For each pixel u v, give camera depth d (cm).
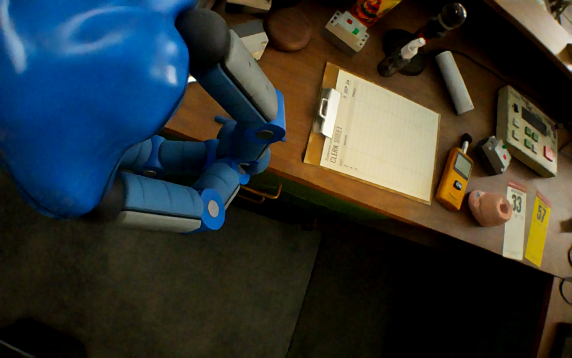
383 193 71.0
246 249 150.0
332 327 155.1
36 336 102.6
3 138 6.7
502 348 93.5
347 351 155.1
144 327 131.6
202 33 9.2
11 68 6.1
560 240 89.1
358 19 75.2
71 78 6.7
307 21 69.8
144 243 137.9
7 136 6.7
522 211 84.1
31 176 7.5
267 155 17.2
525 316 90.7
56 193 7.9
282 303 150.4
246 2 64.5
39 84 6.4
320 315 154.4
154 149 16.8
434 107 79.2
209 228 13.8
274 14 67.7
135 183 10.8
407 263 169.1
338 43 72.2
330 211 89.2
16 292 116.7
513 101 82.8
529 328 87.1
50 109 6.7
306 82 70.0
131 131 8.0
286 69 69.2
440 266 144.7
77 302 124.9
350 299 159.9
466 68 85.7
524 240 82.9
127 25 7.4
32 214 124.9
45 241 125.0
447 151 78.2
